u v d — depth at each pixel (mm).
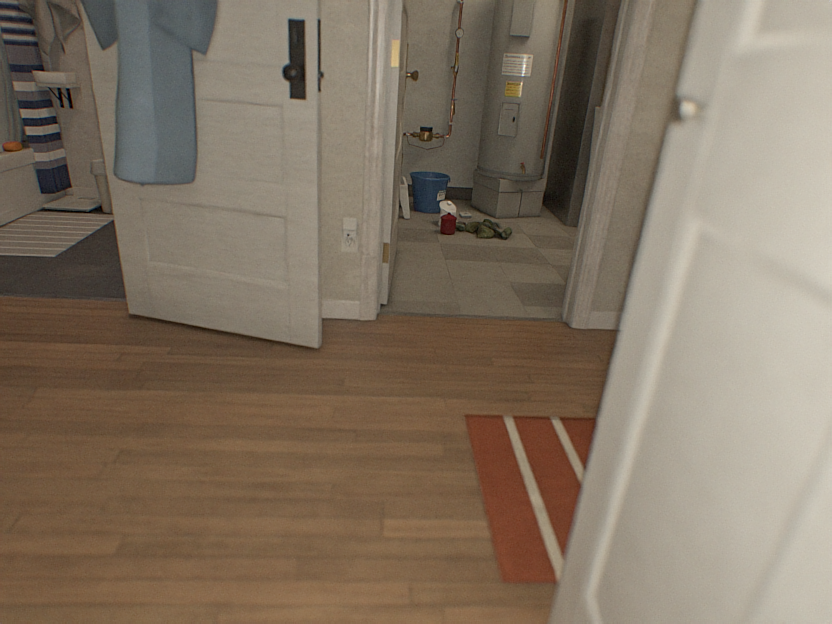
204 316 2078
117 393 1683
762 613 445
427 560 1191
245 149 1789
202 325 2097
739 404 512
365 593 1107
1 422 1519
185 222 1952
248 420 1603
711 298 572
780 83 469
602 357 2116
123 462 1407
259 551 1183
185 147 1734
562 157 4083
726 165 543
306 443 1525
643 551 687
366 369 1914
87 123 3537
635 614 697
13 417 1543
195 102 1720
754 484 482
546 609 1101
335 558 1180
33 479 1331
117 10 1479
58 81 3280
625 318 770
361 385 1818
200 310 2072
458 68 4033
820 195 413
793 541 416
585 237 2216
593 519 840
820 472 394
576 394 1856
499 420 1681
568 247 3452
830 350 406
